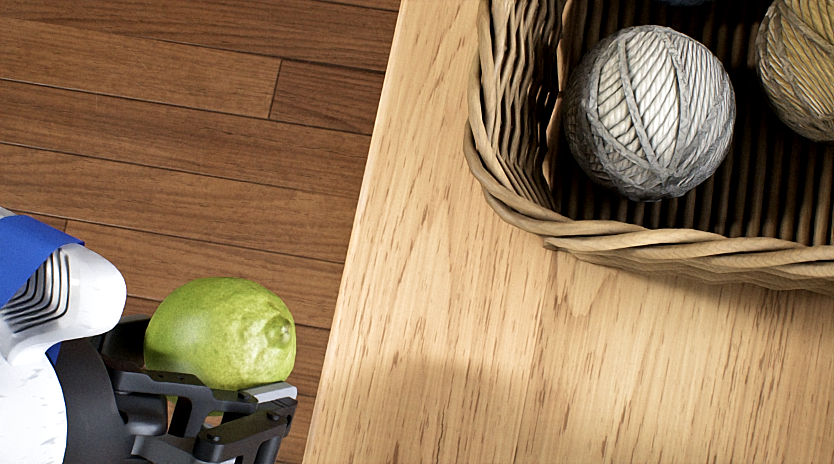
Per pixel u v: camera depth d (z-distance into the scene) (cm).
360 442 98.6
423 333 99.9
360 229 101.8
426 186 102.1
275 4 188.9
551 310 99.6
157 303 181.5
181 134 186.0
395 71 104.2
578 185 100.6
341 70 186.2
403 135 103.1
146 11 190.1
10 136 187.8
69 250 74.6
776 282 95.5
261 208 183.1
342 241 181.4
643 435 97.3
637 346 98.6
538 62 99.1
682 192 97.4
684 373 98.0
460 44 104.2
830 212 99.5
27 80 189.3
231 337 88.2
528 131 97.3
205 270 181.9
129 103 187.5
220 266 181.9
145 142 186.2
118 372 81.9
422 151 102.7
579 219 100.3
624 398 97.9
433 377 99.2
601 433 97.5
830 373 97.2
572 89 97.0
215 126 185.9
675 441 97.0
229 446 80.2
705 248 88.3
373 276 101.0
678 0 99.6
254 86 186.7
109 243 183.7
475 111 91.3
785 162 100.1
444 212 101.6
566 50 103.5
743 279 97.3
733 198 99.7
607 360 98.5
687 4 100.0
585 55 96.8
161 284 182.0
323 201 182.7
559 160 101.0
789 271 88.5
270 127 185.3
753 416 97.0
